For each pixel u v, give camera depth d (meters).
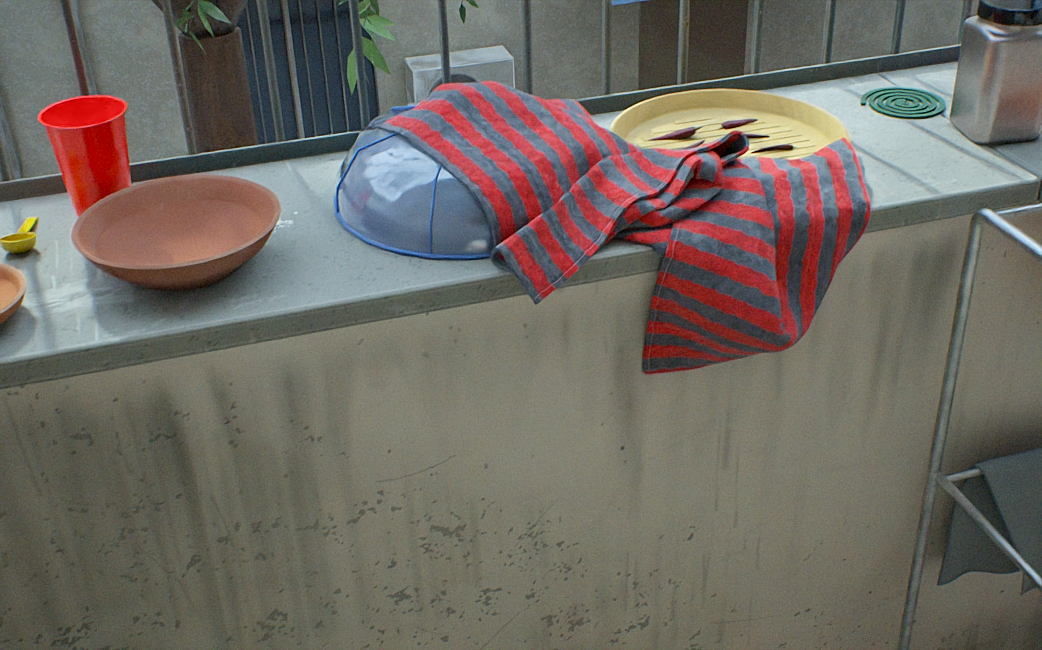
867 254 1.510
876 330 1.575
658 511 1.615
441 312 1.371
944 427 1.613
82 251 1.301
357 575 1.518
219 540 1.432
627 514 1.602
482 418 1.458
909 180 1.521
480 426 1.463
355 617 1.550
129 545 1.398
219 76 4.920
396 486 1.469
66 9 1.455
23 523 1.344
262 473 1.404
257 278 1.358
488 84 1.468
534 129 1.434
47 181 1.541
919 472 1.727
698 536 1.659
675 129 1.656
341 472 1.436
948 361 1.566
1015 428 1.741
